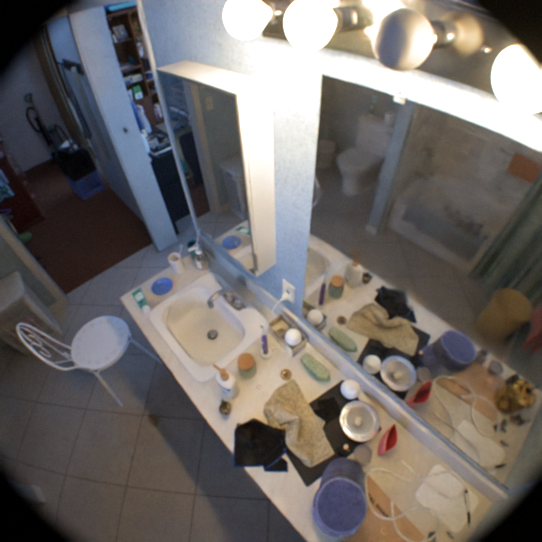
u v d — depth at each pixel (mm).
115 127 2025
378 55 328
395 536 864
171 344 1353
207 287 1564
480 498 910
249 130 728
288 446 1041
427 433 995
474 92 397
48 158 4471
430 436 988
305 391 1212
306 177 787
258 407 1175
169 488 1668
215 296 1364
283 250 1094
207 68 801
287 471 1022
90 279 2766
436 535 851
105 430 1886
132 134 2143
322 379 1187
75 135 4153
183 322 1593
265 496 1640
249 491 1659
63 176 4076
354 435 1039
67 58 2215
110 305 2563
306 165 762
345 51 482
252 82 693
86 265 2888
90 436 1856
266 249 1084
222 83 697
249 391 1218
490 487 857
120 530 1500
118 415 1954
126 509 1581
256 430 1115
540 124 350
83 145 3995
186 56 874
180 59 907
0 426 1851
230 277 1619
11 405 1966
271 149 819
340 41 473
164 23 855
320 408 1160
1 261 1973
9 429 1846
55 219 3409
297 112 685
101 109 1893
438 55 377
